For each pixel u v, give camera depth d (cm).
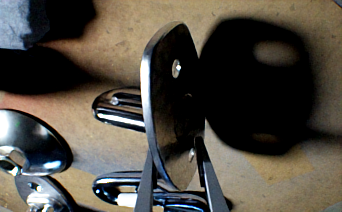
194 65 14.2
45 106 19.3
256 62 14.7
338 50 13.6
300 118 16.7
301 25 13.1
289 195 21.9
